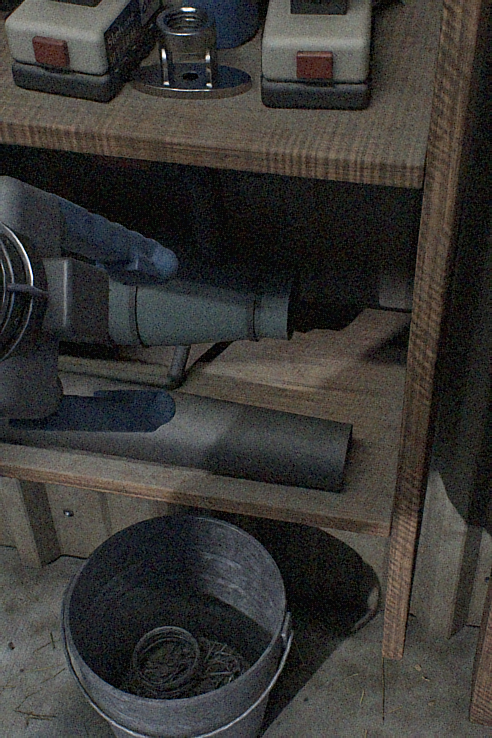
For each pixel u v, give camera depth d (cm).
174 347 117.3
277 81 77.7
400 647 113.8
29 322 46.1
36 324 46.6
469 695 156.6
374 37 85.3
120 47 79.7
